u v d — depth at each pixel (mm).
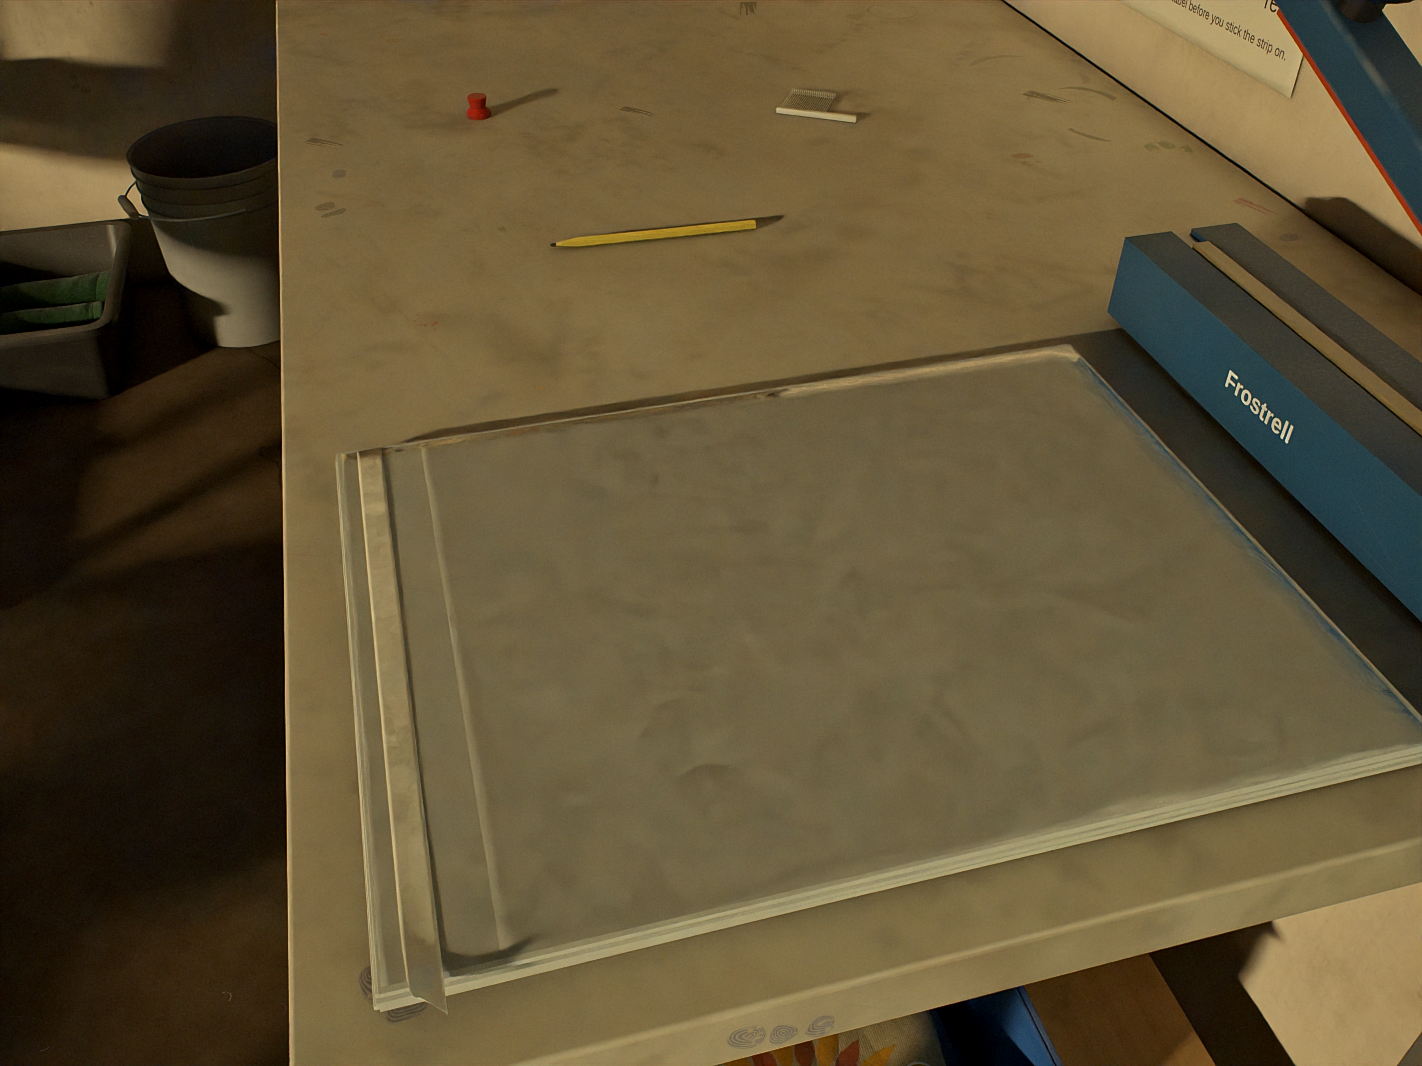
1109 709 571
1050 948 505
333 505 704
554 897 493
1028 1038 1040
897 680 584
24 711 1774
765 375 810
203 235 2352
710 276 911
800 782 538
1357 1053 1115
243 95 2534
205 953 1483
